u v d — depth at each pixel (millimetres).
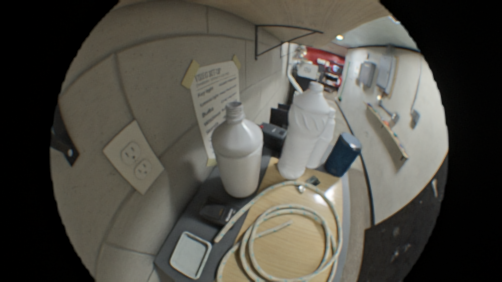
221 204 271
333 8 66
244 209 262
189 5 86
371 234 618
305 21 190
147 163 160
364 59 1219
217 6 127
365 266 414
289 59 1174
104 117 73
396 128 686
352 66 1863
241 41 293
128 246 109
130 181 131
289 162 299
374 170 1081
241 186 256
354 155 259
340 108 2821
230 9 154
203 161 335
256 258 198
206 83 246
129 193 132
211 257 197
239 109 171
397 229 303
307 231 234
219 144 188
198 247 208
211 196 307
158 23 72
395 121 682
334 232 220
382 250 345
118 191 110
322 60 4341
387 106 842
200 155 315
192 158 286
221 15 166
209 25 161
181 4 73
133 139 127
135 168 137
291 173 318
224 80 304
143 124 142
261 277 165
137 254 125
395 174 643
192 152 281
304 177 345
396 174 625
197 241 218
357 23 70
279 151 417
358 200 1051
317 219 245
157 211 199
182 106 209
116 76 68
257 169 248
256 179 274
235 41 268
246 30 285
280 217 266
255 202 296
